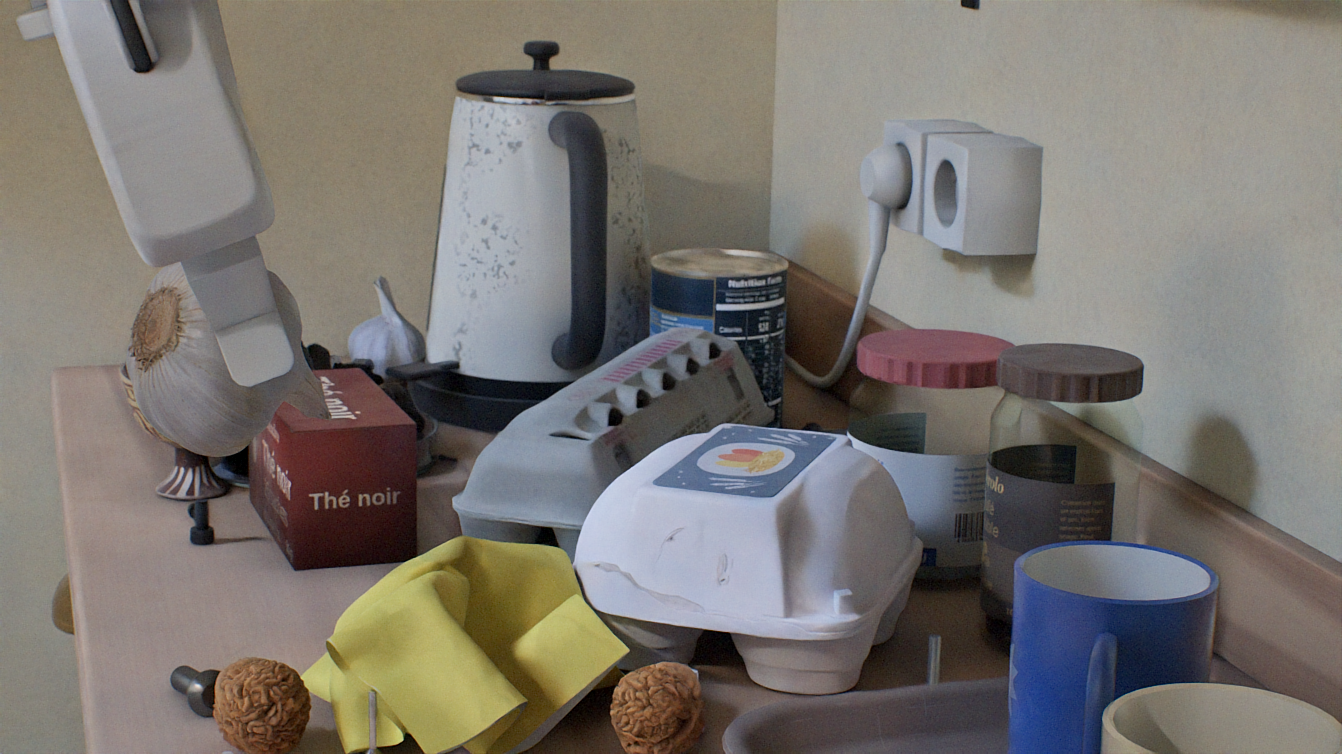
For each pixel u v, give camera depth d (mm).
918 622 1150
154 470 1388
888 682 1066
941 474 1180
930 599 1186
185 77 561
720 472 1069
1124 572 949
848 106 1612
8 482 1671
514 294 1488
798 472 1072
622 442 1212
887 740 982
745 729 949
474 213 1495
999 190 1309
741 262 1501
